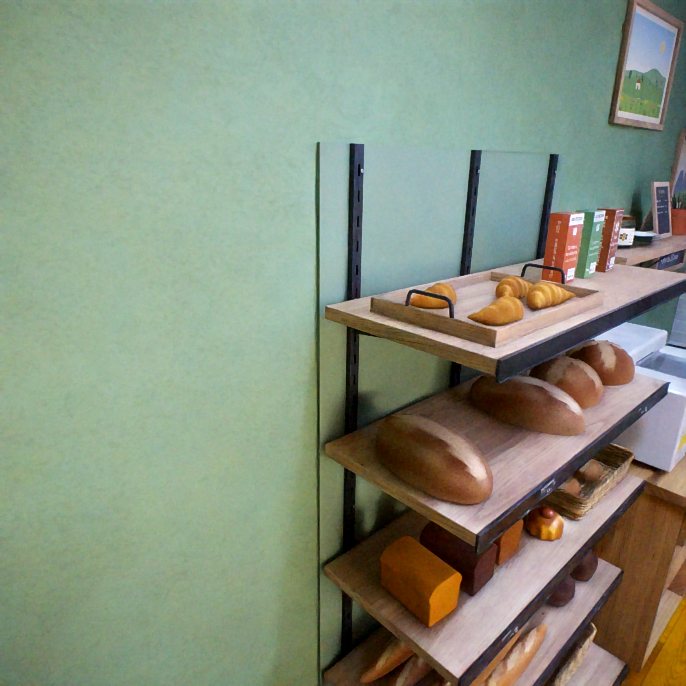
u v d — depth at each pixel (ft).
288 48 2.868
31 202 2.221
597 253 4.489
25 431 2.437
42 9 2.077
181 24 2.453
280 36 2.817
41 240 2.283
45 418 2.484
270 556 3.813
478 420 4.173
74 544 2.746
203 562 3.388
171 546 3.180
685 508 5.235
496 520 2.999
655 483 5.426
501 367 2.550
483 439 3.885
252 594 3.784
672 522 5.419
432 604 3.537
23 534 2.551
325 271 3.426
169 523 3.127
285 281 3.265
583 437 3.939
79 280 2.432
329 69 3.088
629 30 5.455
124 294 2.593
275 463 3.607
